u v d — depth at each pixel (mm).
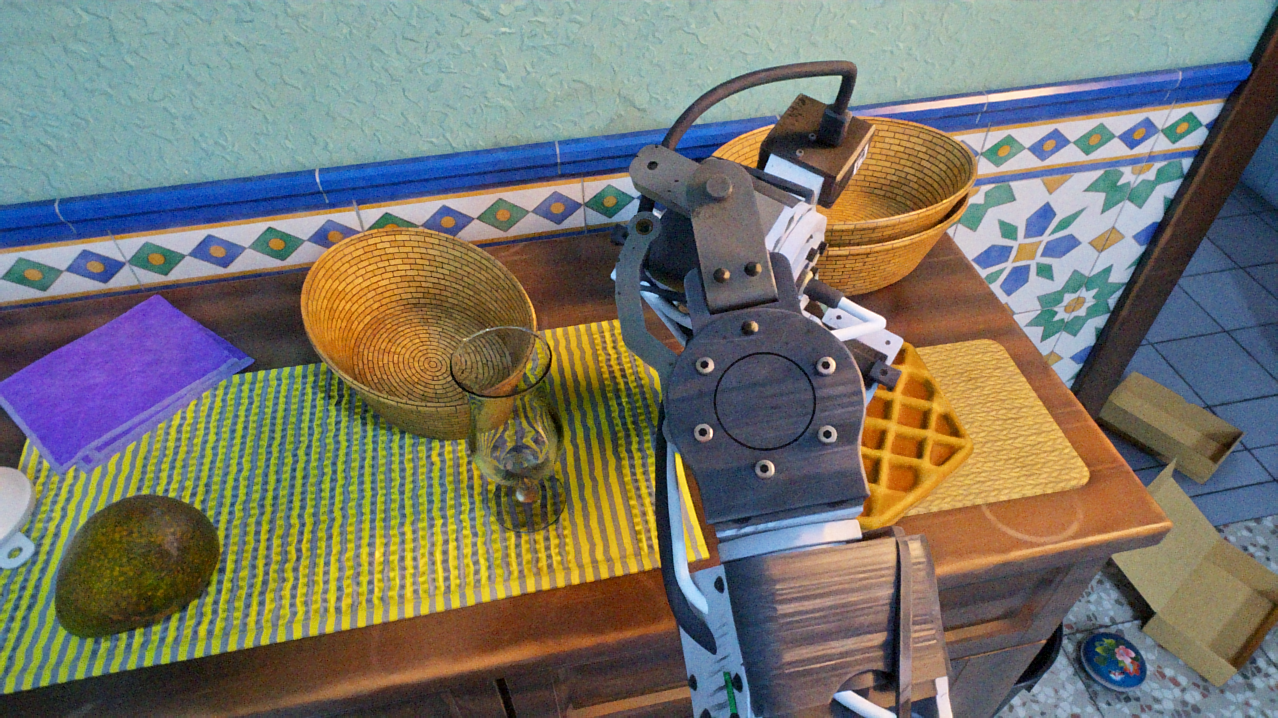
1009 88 763
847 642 258
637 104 698
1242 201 2314
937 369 629
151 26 579
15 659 477
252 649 482
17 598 504
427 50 630
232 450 583
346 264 648
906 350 619
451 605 498
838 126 374
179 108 623
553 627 489
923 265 724
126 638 485
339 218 718
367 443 587
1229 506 1603
